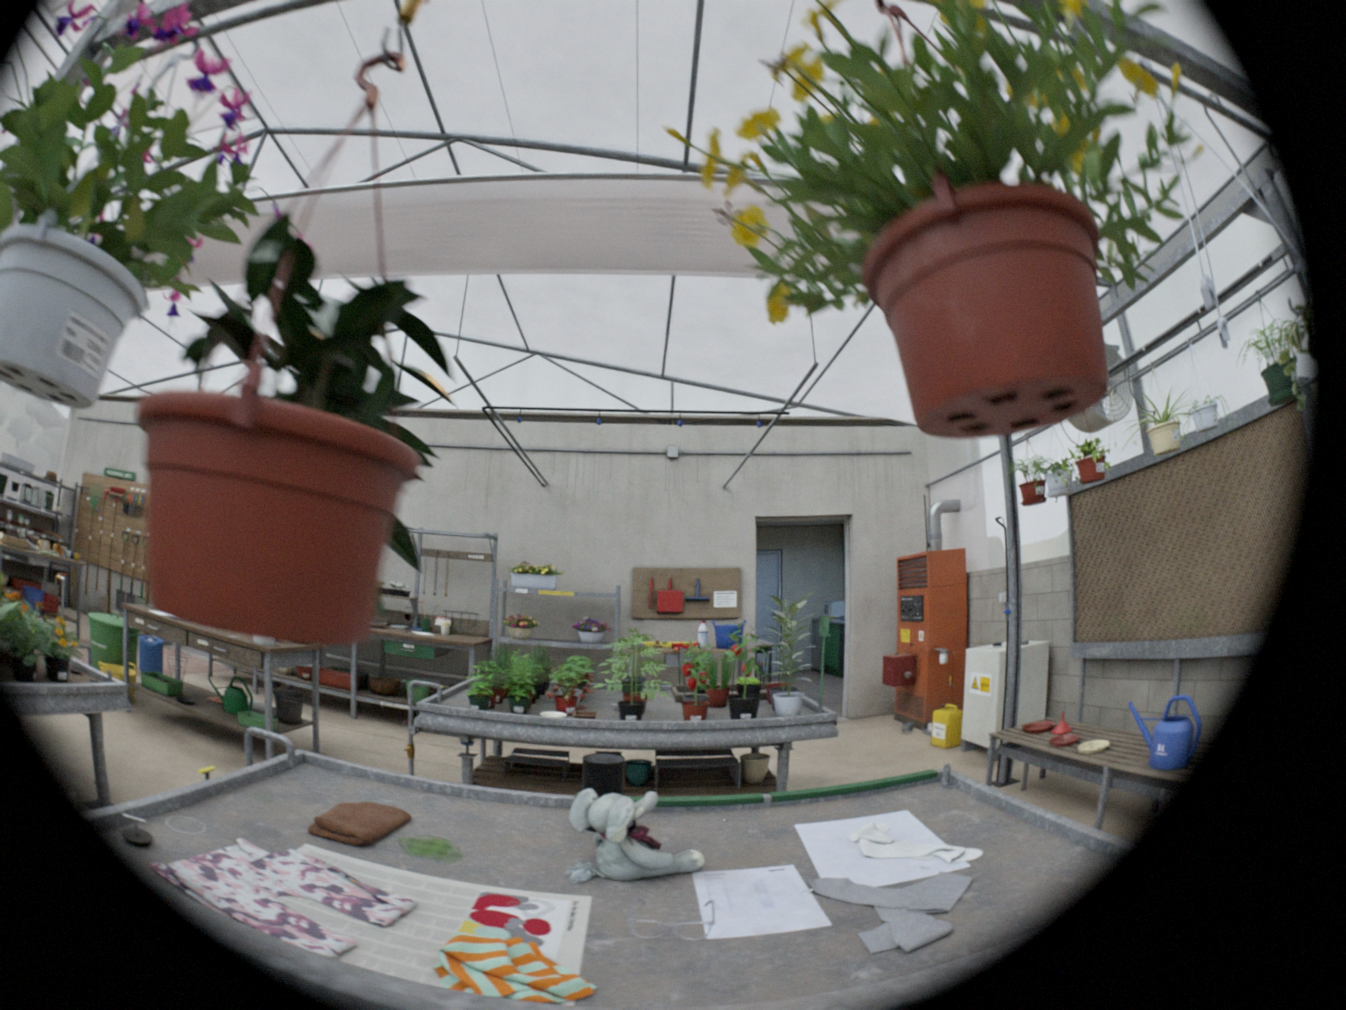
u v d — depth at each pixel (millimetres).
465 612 5014
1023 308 220
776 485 5893
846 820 1155
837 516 5901
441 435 6134
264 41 2718
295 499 201
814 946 600
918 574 4887
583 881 897
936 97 225
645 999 493
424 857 925
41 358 249
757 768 2552
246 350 248
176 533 182
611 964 591
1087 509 2991
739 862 982
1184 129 1750
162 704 3172
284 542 196
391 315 253
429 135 3365
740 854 1025
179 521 183
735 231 415
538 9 2406
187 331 5682
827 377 5505
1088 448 2365
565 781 2594
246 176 404
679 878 918
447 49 2728
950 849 841
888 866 849
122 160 311
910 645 4756
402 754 3622
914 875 781
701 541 5731
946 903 634
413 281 5549
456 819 1176
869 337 4593
